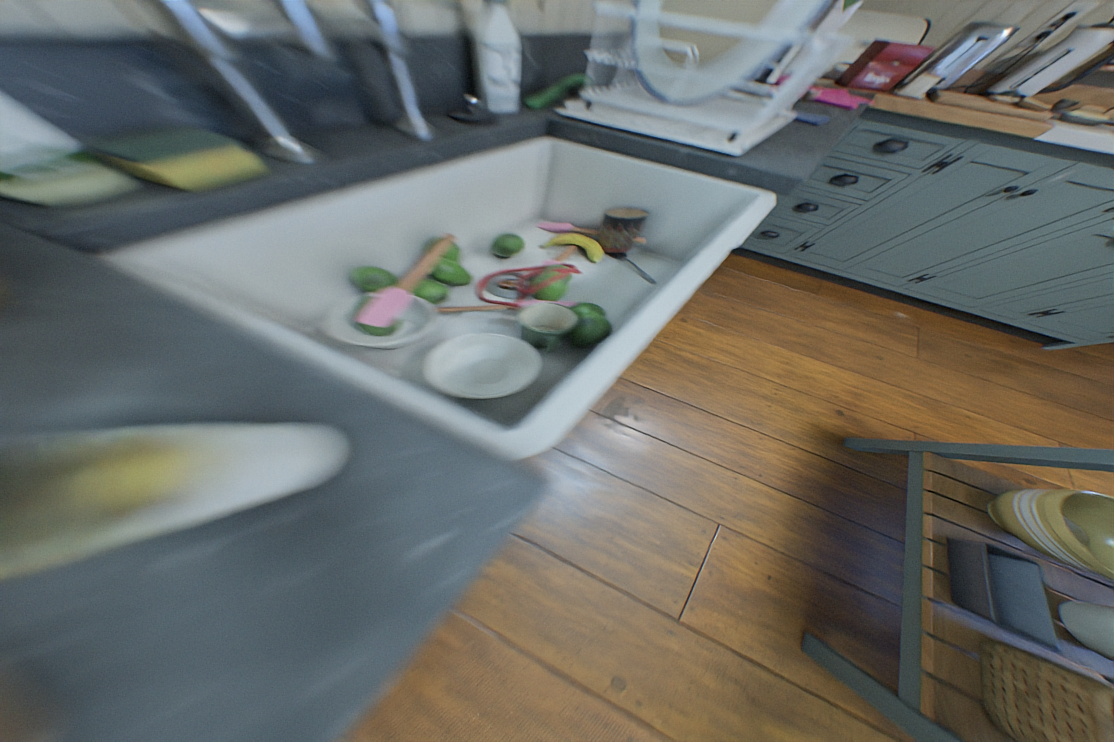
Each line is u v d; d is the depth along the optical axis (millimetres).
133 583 95
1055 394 1281
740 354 1264
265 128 264
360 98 349
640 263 592
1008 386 1287
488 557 108
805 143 495
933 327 1498
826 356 1302
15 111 181
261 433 93
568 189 555
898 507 919
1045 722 461
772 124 521
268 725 81
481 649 647
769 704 634
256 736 79
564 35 483
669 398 1095
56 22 201
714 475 930
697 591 744
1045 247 1108
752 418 1072
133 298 167
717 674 656
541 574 738
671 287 265
